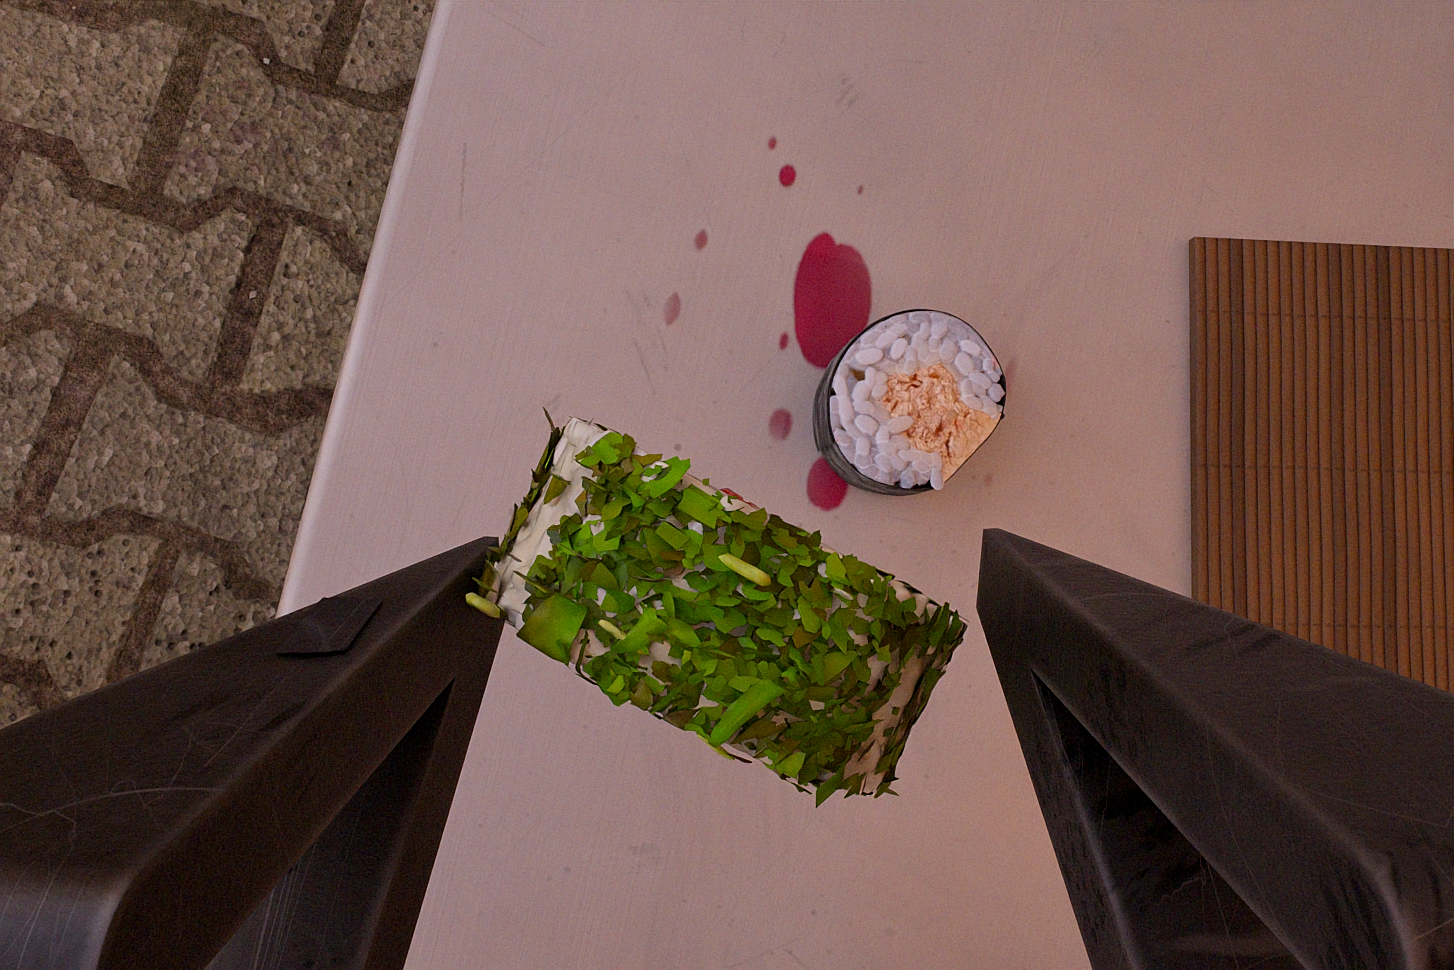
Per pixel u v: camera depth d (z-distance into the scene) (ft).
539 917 1.189
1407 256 1.301
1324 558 1.267
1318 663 0.328
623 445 0.402
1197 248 1.284
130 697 0.318
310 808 0.315
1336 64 1.327
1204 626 0.358
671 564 0.387
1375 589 1.269
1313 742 0.284
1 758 0.283
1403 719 0.293
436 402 1.222
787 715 0.392
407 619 0.379
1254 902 0.280
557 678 1.209
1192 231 1.299
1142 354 1.284
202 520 3.744
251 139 3.849
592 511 0.399
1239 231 1.303
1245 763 0.279
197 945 0.263
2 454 3.714
